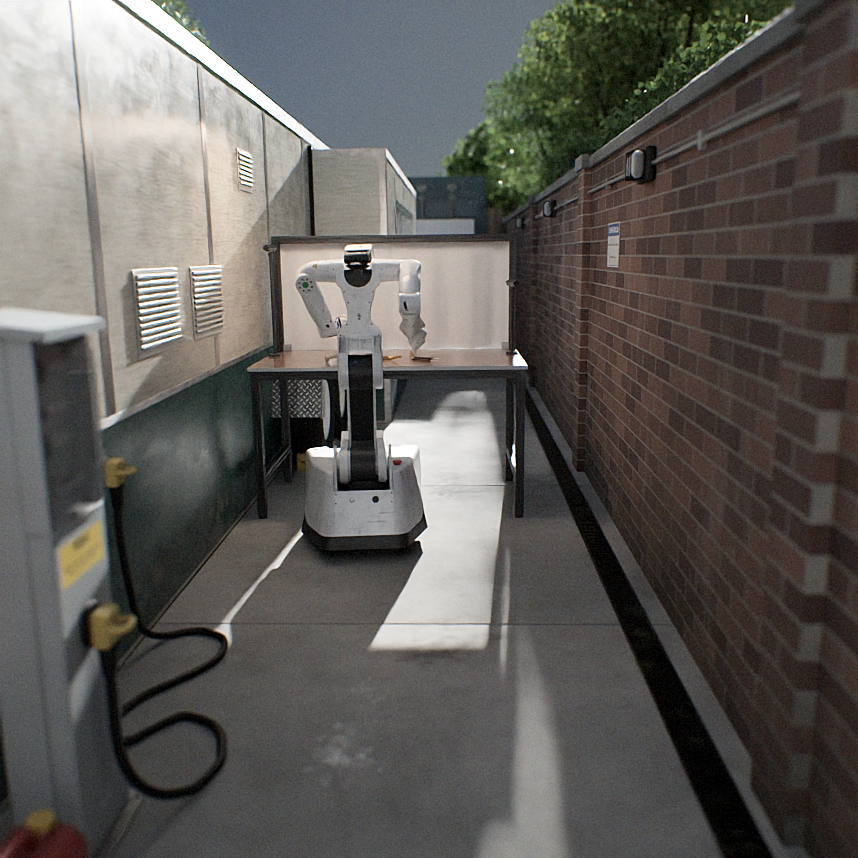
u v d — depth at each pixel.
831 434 1.687
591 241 4.789
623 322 3.878
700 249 2.646
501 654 2.796
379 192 6.314
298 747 2.280
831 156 1.617
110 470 2.535
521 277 10.004
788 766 1.842
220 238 3.936
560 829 1.944
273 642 2.901
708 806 2.019
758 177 2.135
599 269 4.524
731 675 2.365
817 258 1.682
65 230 2.378
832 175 1.613
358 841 1.912
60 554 1.696
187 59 3.465
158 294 3.084
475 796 2.066
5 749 1.756
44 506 1.646
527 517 4.241
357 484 3.689
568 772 2.157
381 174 6.284
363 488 3.695
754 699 2.182
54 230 2.313
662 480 3.152
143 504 2.954
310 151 6.249
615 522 4.098
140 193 2.943
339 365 3.744
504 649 2.831
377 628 3.001
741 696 2.282
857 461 1.613
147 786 1.944
